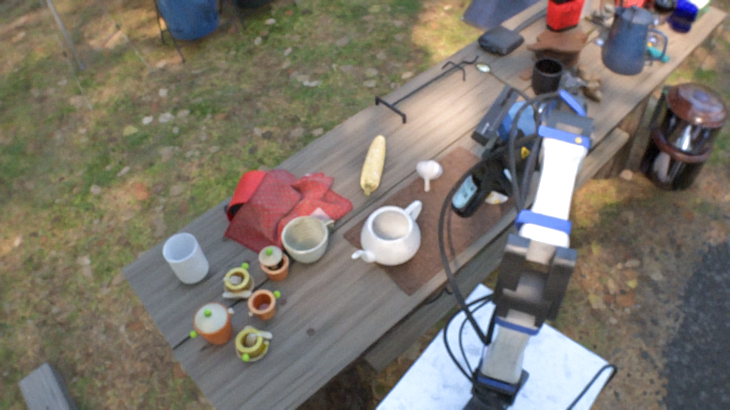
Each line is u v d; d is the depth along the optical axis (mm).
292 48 3094
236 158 2530
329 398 1398
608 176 2260
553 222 665
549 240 654
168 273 1185
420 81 1555
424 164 1265
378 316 1079
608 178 2270
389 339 1527
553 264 640
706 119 1874
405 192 1279
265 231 1181
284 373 1014
